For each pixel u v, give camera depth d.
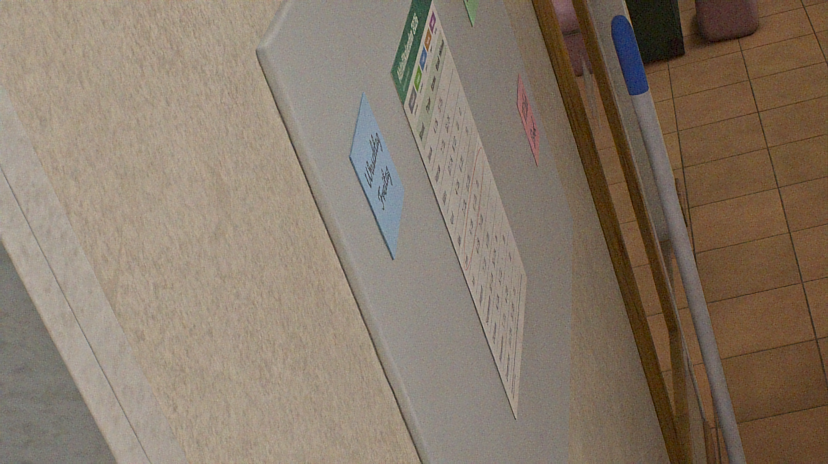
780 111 4.176
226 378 0.582
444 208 0.996
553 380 1.266
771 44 4.618
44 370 0.449
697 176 3.998
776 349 3.159
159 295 0.539
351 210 0.782
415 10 1.060
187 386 0.544
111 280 0.503
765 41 4.654
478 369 0.989
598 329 1.688
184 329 0.554
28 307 0.438
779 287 3.374
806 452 2.818
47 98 0.488
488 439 0.969
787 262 3.455
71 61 0.513
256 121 0.691
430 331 0.886
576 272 1.618
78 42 0.522
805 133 4.003
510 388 1.070
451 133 1.079
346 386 0.728
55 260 0.455
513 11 1.627
